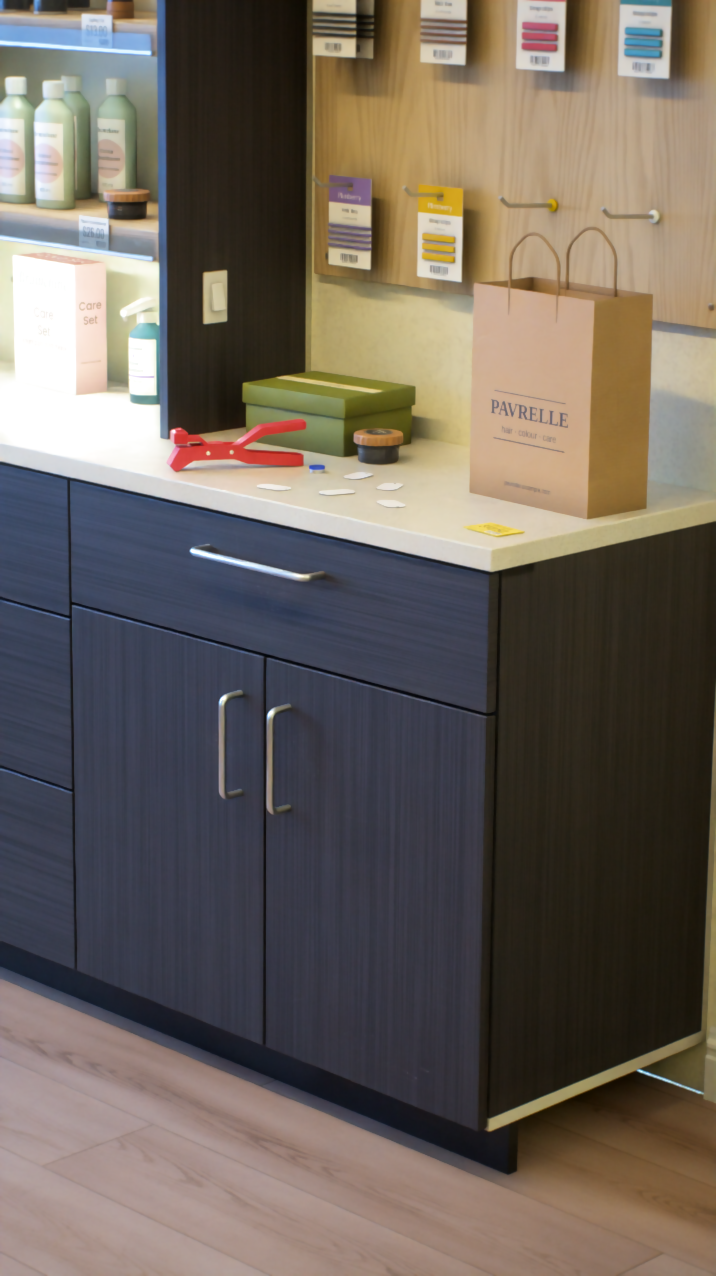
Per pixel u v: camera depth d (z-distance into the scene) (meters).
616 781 3.899
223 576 3.997
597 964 3.942
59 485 4.214
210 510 4.002
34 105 4.824
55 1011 4.454
